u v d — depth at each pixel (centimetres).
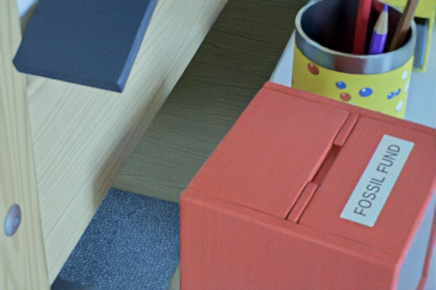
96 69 26.9
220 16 148.9
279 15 145.6
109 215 171.3
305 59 63.2
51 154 47.5
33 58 27.3
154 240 166.7
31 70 27.4
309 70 63.3
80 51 27.2
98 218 170.6
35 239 44.5
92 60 27.0
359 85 62.2
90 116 51.4
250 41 149.8
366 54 69.2
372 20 67.4
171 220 170.6
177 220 170.6
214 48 152.6
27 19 50.1
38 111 45.0
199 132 163.1
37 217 44.2
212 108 159.4
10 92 39.1
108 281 159.3
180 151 166.8
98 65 26.9
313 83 63.5
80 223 53.2
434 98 74.9
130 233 167.9
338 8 67.3
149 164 170.6
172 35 61.9
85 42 27.3
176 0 61.2
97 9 27.8
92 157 52.9
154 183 172.8
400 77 63.2
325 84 62.9
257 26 147.9
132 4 27.7
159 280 159.7
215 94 157.6
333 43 68.9
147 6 27.6
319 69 62.6
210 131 162.3
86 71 26.9
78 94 49.2
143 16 27.5
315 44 62.0
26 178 42.2
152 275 160.5
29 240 43.9
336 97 63.1
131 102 57.1
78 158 51.0
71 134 49.4
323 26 67.7
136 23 27.4
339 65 61.6
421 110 73.7
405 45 62.1
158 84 61.2
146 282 159.3
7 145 39.8
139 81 57.7
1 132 39.0
